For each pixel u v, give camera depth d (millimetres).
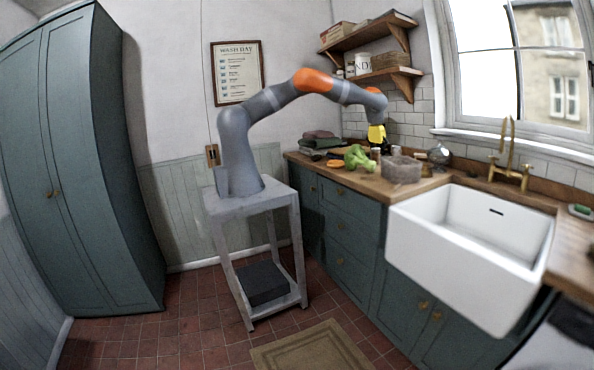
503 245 648
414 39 1030
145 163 1397
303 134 1694
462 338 480
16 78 415
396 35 1017
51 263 745
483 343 395
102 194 873
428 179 886
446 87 1064
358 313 1195
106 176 896
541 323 239
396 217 723
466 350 452
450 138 1011
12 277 413
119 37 1000
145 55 1188
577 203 364
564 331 146
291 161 1740
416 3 901
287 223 2010
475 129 955
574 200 379
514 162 670
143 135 1344
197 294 1428
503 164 728
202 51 1316
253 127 1677
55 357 457
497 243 678
